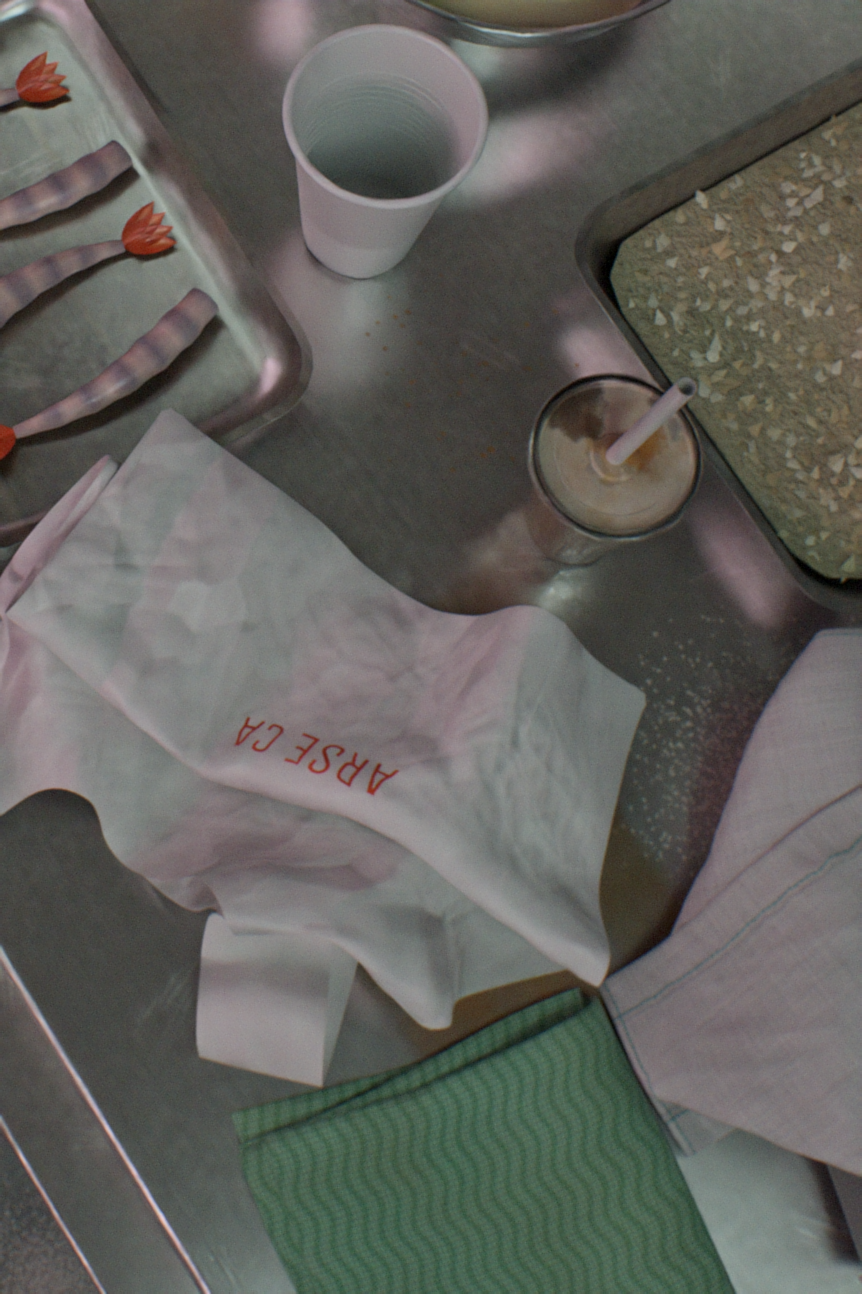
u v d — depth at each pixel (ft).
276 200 3.231
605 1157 2.686
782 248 3.147
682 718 2.955
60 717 2.827
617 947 2.837
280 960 2.808
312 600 2.967
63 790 2.896
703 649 2.992
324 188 2.886
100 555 2.873
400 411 3.112
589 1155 2.689
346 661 2.928
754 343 3.101
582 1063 2.718
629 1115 2.710
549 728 2.808
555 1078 2.718
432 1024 2.655
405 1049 2.781
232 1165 2.722
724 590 3.025
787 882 2.678
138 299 3.160
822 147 3.214
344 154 3.186
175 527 2.910
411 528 3.047
